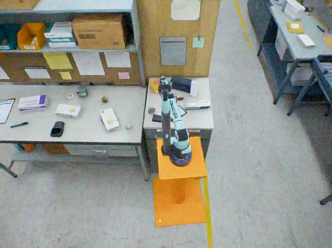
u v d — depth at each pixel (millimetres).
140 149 2018
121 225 2297
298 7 2916
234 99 3277
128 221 2318
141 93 2222
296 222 2257
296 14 2931
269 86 3411
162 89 1104
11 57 2049
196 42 1880
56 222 2337
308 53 2584
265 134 2897
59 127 1960
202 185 2520
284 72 3258
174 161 1620
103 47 1671
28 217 2377
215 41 4153
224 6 4920
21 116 2096
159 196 2449
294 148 2760
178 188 2038
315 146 2767
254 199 2408
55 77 2220
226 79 3535
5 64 2116
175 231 2246
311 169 2589
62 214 2383
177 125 1450
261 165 2641
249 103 3221
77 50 1690
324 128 2921
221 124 3016
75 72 2159
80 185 2570
